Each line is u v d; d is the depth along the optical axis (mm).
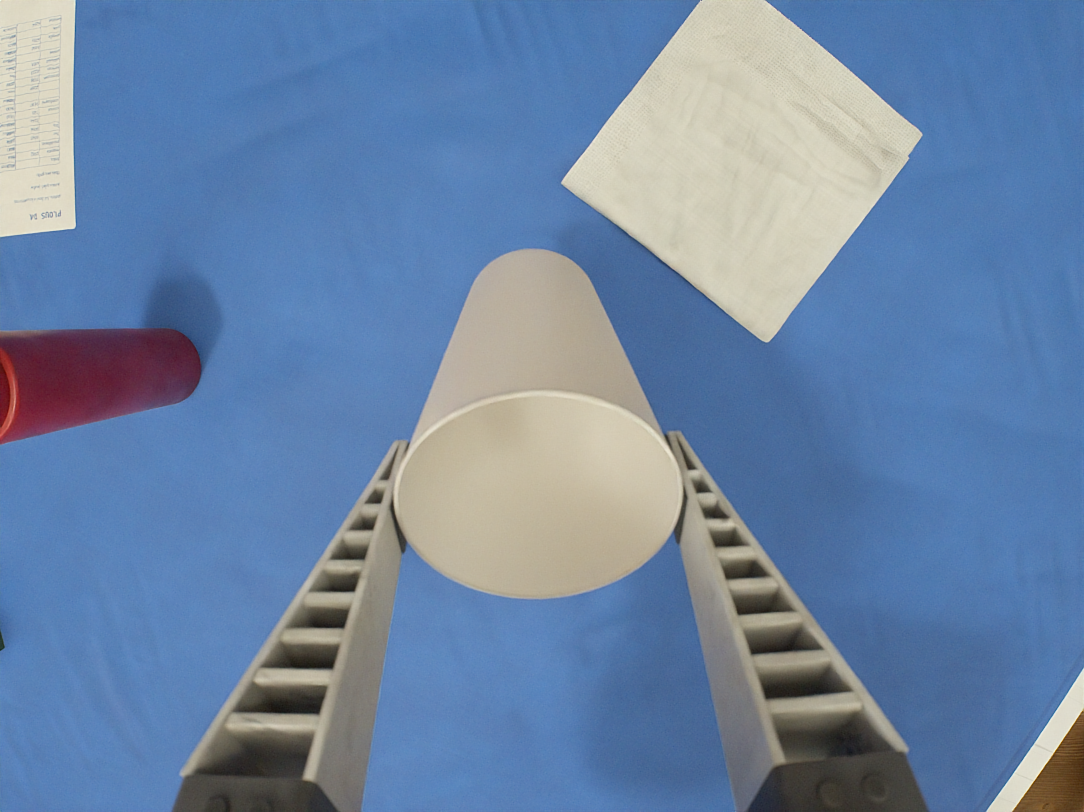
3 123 379
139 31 371
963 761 448
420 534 170
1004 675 436
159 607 432
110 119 380
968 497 415
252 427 411
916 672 435
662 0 368
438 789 452
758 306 388
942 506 416
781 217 384
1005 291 393
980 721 442
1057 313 395
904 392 404
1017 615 429
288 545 423
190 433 412
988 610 428
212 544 424
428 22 371
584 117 380
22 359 252
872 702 106
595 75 376
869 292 395
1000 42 368
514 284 201
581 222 390
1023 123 376
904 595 426
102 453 415
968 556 422
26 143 381
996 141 378
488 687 438
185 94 378
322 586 139
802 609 125
